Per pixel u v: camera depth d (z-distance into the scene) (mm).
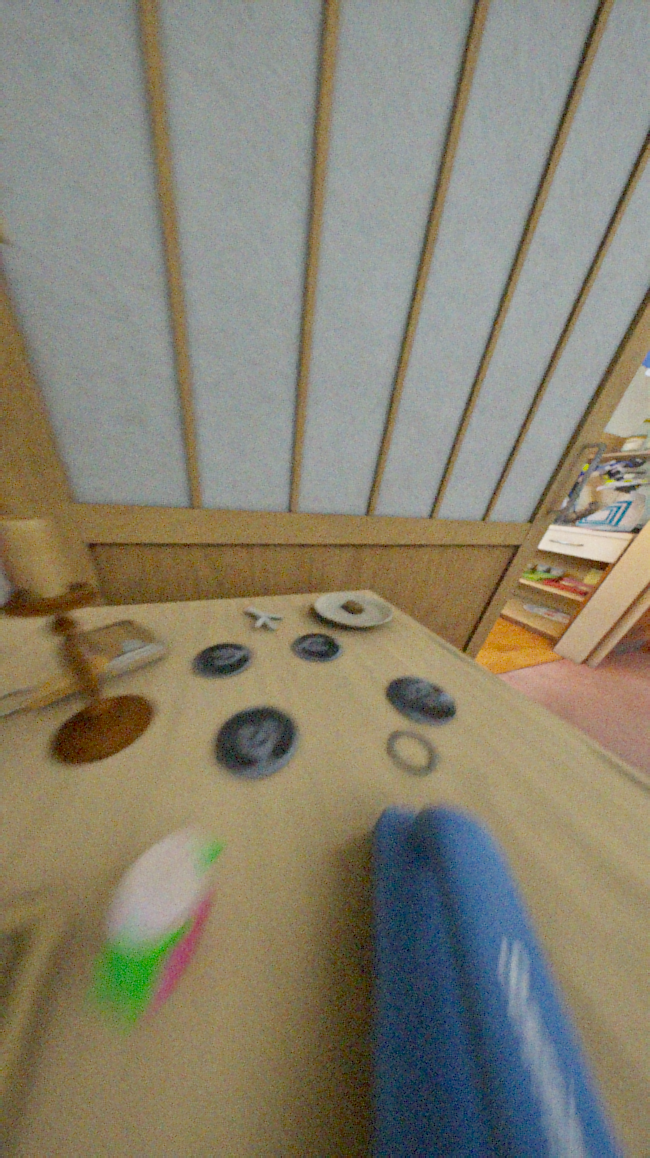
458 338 397
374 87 261
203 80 231
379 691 236
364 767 169
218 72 232
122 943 68
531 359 448
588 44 289
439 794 156
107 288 271
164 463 359
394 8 243
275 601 411
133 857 121
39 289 258
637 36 300
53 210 240
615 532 1235
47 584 124
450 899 79
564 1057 56
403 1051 69
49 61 207
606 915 114
